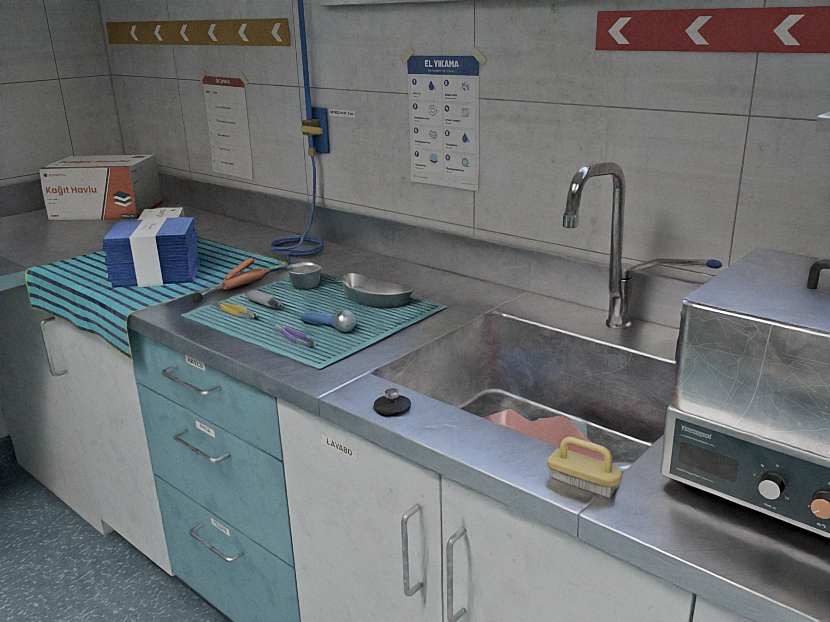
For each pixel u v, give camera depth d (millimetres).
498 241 1750
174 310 1667
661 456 1000
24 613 2052
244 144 2281
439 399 1542
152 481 1911
